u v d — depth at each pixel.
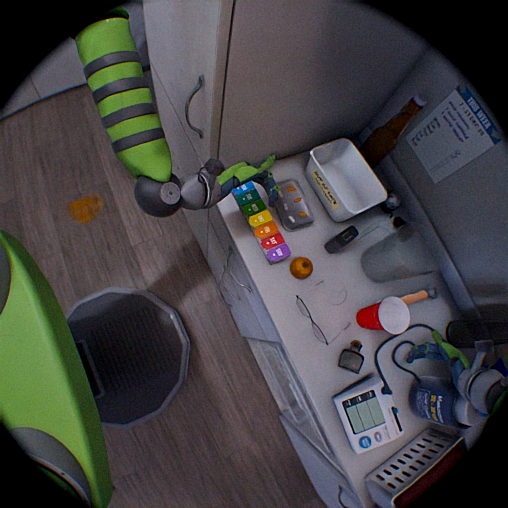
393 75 0.530
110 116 0.308
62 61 1.423
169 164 0.363
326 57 0.412
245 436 1.294
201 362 1.358
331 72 0.454
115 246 1.441
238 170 0.467
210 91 0.405
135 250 1.454
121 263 1.422
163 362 1.089
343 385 0.566
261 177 0.526
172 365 1.092
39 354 0.345
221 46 0.322
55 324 0.383
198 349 1.372
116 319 1.103
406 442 0.552
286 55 0.377
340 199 0.590
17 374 0.331
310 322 0.592
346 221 0.679
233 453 1.262
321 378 0.563
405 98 0.585
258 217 0.604
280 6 0.288
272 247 0.591
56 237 1.396
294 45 0.363
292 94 0.474
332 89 0.505
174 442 1.232
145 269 1.436
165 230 1.513
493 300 0.572
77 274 1.366
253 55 0.355
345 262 0.647
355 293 0.629
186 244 1.511
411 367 0.603
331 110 0.579
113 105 0.301
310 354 0.573
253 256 0.611
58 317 0.403
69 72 1.536
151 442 1.214
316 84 0.472
